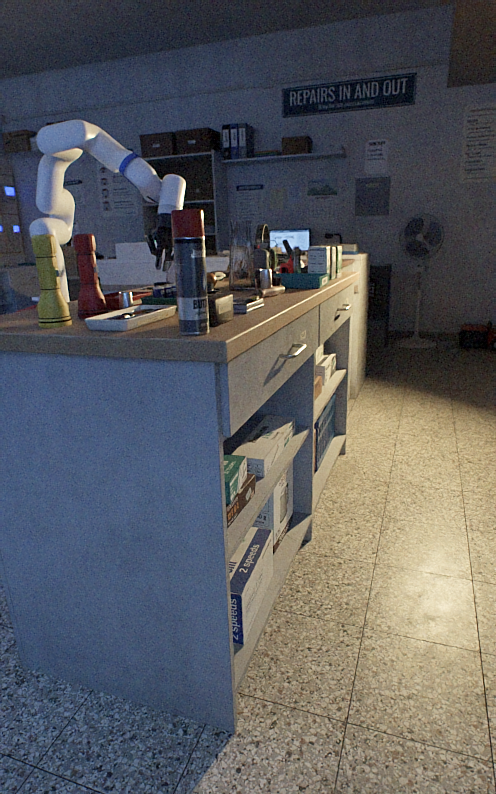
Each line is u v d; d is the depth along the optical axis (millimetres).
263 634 1352
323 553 1694
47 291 938
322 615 1414
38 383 948
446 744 1039
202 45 4842
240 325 908
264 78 4716
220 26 4441
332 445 2299
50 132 1541
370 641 1316
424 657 1259
